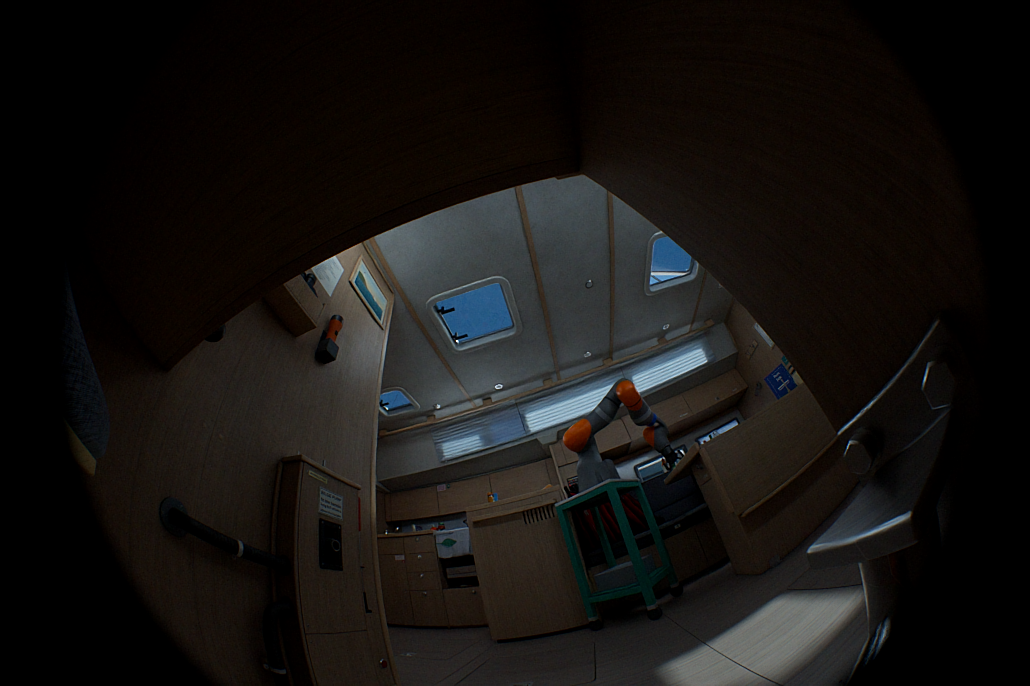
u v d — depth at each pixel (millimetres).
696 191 112
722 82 63
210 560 182
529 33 150
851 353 52
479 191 248
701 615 619
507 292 1865
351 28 108
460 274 1704
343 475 752
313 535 446
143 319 166
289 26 77
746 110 61
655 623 755
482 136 212
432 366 2205
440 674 567
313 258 244
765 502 873
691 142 99
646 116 120
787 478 854
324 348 820
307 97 138
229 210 170
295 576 327
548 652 766
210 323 238
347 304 1109
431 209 249
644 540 1464
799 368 79
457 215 1442
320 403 771
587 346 2460
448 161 221
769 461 941
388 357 2031
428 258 1576
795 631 185
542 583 1245
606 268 1916
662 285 2169
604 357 2633
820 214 53
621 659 519
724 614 522
